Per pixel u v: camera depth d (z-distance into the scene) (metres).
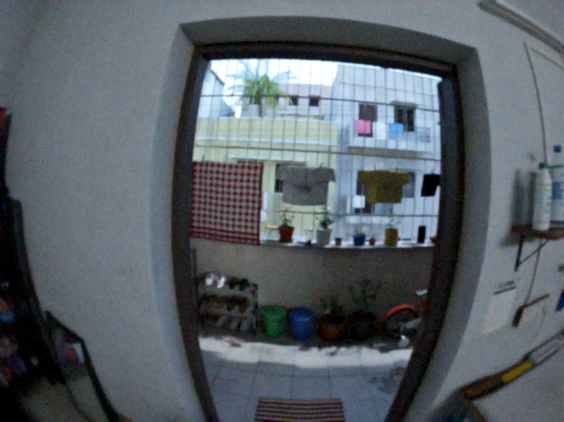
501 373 0.507
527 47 0.598
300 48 0.730
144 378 0.492
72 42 0.587
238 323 1.985
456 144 0.716
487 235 0.555
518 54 0.606
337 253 2.239
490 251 0.552
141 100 0.569
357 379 1.335
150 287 0.529
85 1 0.606
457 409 0.451
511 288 0.541
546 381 0.272
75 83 0.572
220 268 2.206
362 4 0.600
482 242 0.572
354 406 1.026
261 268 2.215
